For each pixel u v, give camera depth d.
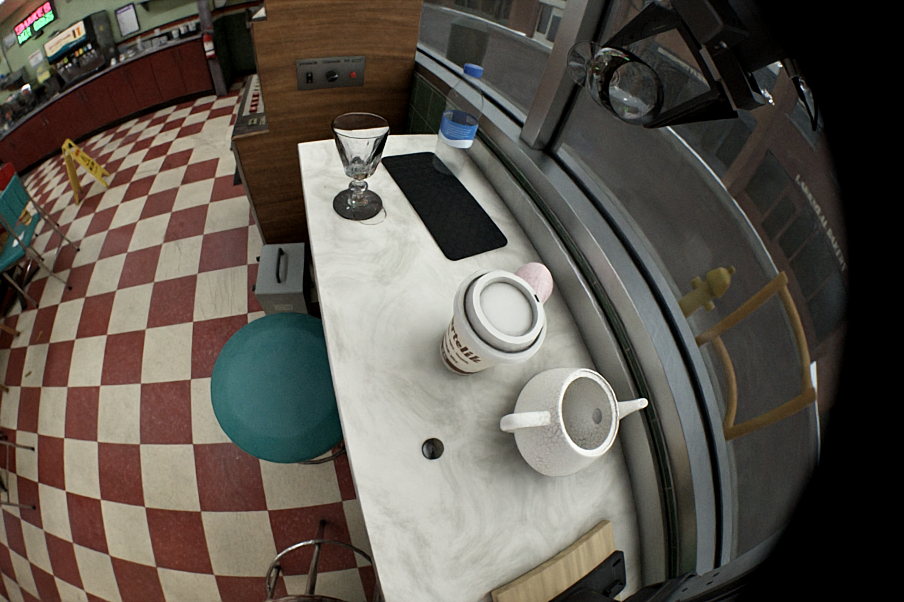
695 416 0.172
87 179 2.087
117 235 1.639
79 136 2.543
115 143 2.464
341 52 0.648
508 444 0.270
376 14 0.561
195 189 1.876
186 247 1.577
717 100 0.060
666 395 0.204
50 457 0.803
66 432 0.909
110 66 2.080
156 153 2.216
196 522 0.819
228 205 1.773
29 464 0.729
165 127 2.531
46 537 0.517
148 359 1.194
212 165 2.038
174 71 2.468
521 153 0.431
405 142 0.579
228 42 2.849
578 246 0.353
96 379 1.099
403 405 0.298
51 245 1.601
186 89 2.728
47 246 1.596
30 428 0.850
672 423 0.186
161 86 2.560
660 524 0.140
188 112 2.709
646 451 0.205
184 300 1.383
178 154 2.170
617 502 0.206
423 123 0.773
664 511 0.146
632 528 0.177
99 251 1.560
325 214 0.448
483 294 0.240
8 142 1.836
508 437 0.274
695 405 0.180
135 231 1.655
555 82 0.324
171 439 1.004
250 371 0.564
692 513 0.106
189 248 1.573
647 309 0.259
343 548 0.819
